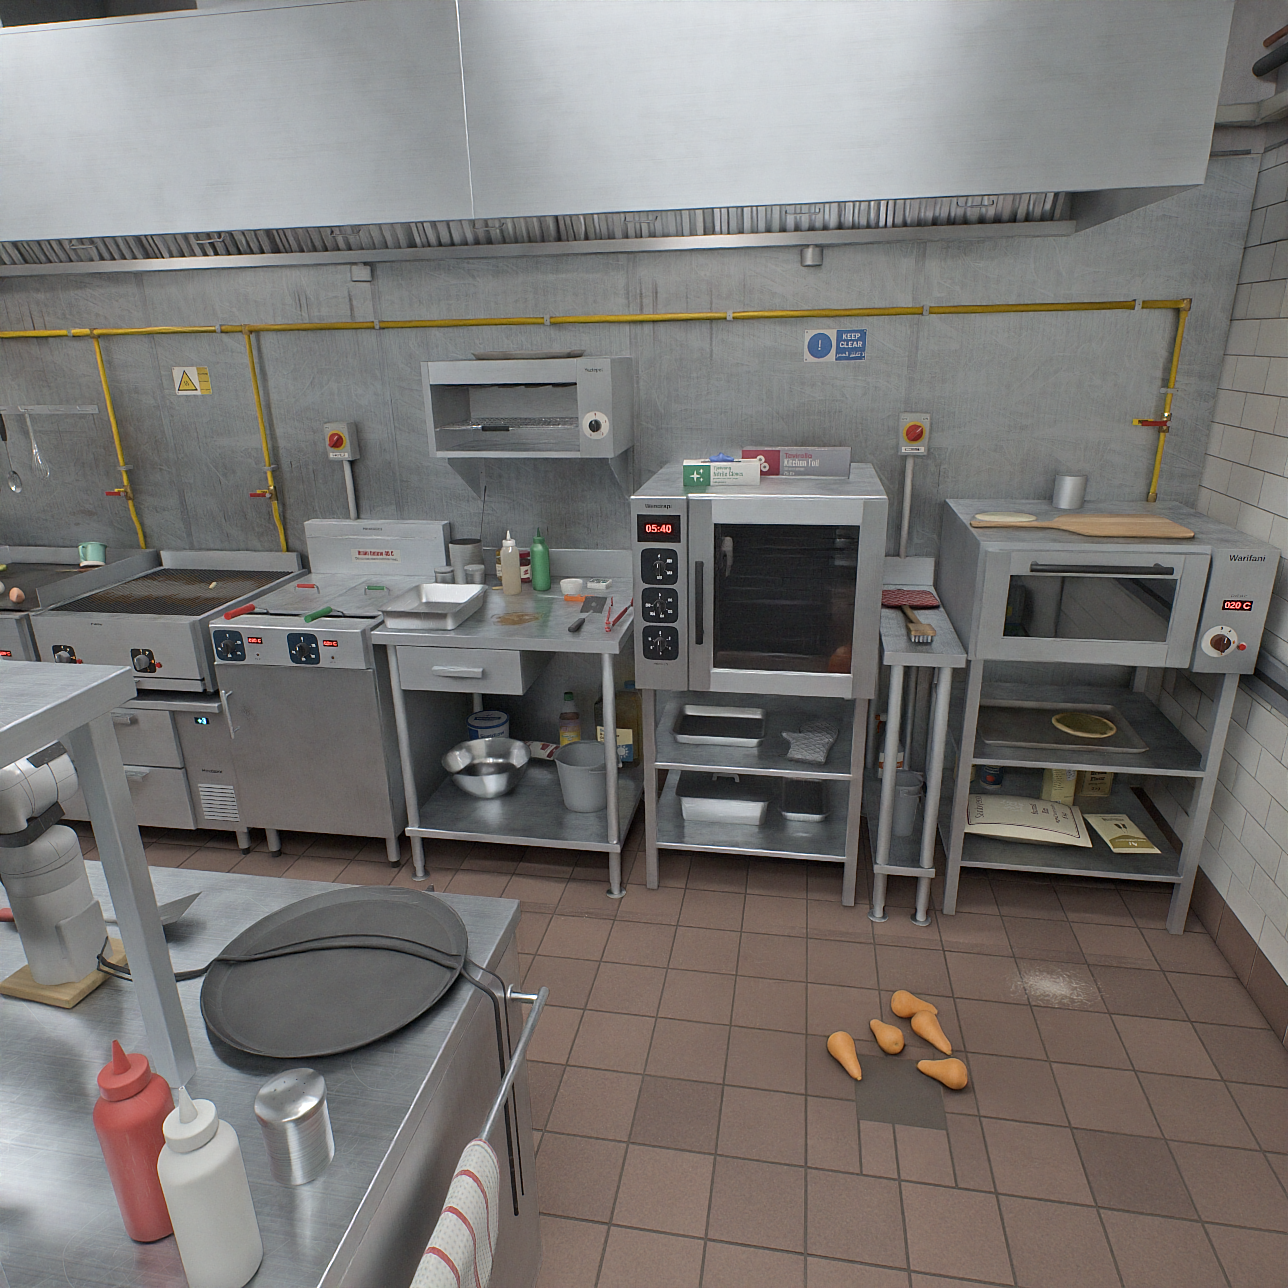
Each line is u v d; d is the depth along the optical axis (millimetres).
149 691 3043
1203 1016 2346
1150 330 2725
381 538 3296
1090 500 2905
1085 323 2749
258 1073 1070
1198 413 2778
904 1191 1885
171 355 3314
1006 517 2643
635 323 2983
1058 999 2417
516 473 3232
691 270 2898
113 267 3144
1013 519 2610
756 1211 1849
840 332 2880
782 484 2595
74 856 1190
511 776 3081
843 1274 1721
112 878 955
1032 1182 1899
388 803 2937
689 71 1847
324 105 1994
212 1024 1125
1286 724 2287
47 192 2173
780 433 3021
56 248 3144
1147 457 2845
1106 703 2948
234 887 1440
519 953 2649
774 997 2447
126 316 3294
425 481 3304
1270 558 2230
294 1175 919
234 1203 801
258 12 1954
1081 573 2319
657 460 3125
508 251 2891
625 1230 1816
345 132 2006
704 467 2582
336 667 2785
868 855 3104
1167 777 3000
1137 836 2743
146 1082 840
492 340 3087
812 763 2743
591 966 2584
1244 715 2503
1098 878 2946
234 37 1980
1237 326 2635
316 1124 919
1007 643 2415
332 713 2857
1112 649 2371
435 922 1334
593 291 2973
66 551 3648
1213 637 2312
